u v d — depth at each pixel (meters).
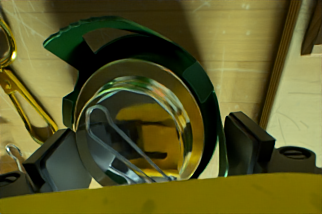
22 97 0.141
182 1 0.101
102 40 0.116
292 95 0.104
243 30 0.105
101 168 0.104
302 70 0.098
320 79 0.099
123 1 0.104
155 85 0.092
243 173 0.081
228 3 0.100
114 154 0.096
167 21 0.107
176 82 0.091
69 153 0.092
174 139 0.089
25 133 0.158
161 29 0.109
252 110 0.126
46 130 0.154
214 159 0.149
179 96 0.094
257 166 0.073
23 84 0.136
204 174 0.158
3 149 0.170
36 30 0.117
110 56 0.115
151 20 0.107
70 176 0.091
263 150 0.070
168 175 0.101
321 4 0.080
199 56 0.114
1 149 0.170
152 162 0.098
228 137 0.095
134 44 0.110
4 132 0.160
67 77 0.130
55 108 0.143
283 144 0.120
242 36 0.106
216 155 0.147
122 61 0.089
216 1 0.100
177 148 0.092
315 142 0.117
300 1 0.085
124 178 0.105
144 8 0.105
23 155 0.161
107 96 0.082
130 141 0.093
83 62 0.101
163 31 0.109
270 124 0.114
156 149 0.093
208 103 0.125
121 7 0.106
